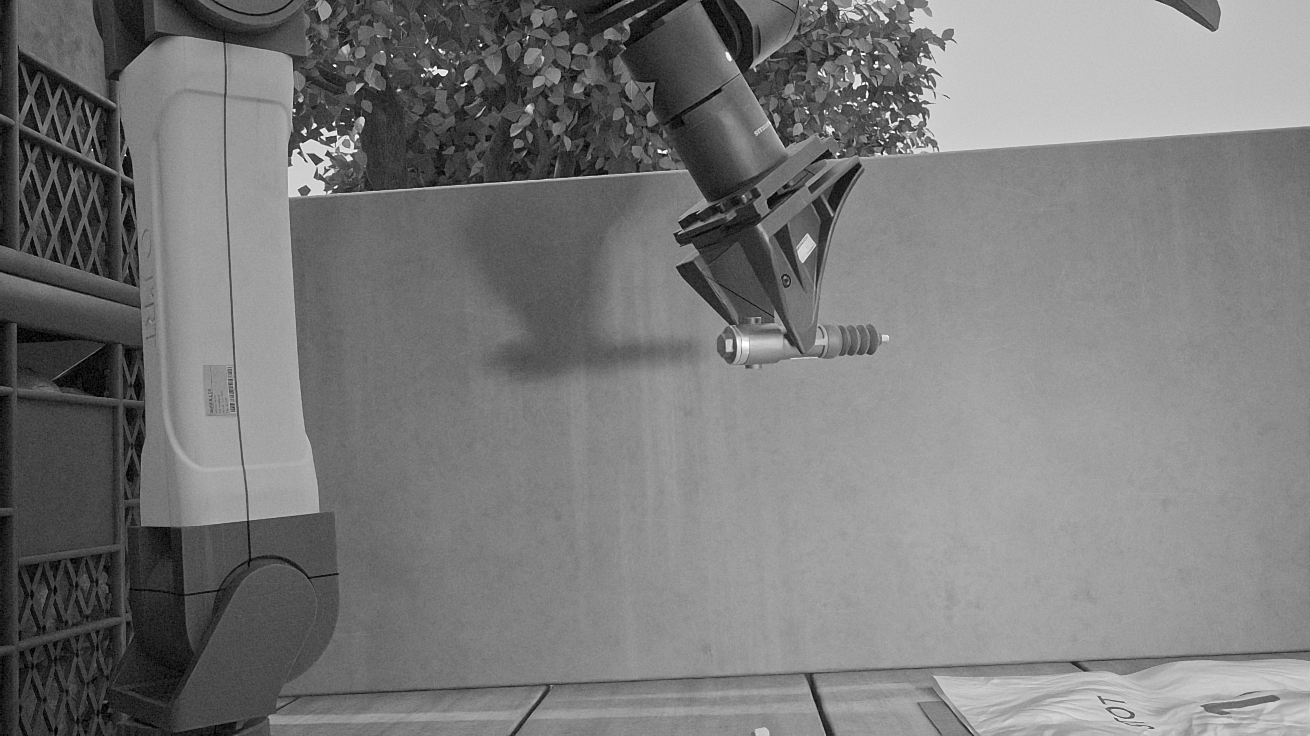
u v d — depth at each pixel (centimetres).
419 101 888.1
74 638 73.7
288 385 47.9
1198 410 92.2
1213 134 94.1
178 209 45.9
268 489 46.1
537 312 96.2
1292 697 67.7
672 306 95.5
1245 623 90.7
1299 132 93.6
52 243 69.5
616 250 96.2
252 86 47.5
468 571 94.7
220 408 45.9
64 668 74.3
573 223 96.6
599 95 658.7
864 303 94.6
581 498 94.6
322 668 94.7
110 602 73.7
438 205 97.4
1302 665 77.8
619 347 95.5
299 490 46.9
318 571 47.1
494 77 969.0
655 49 65.5
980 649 91.7
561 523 94.6
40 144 68.4
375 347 96.7
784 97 800.7
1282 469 91.5
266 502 45.9
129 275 80.0
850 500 93.3
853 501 93.3
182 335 45.5
